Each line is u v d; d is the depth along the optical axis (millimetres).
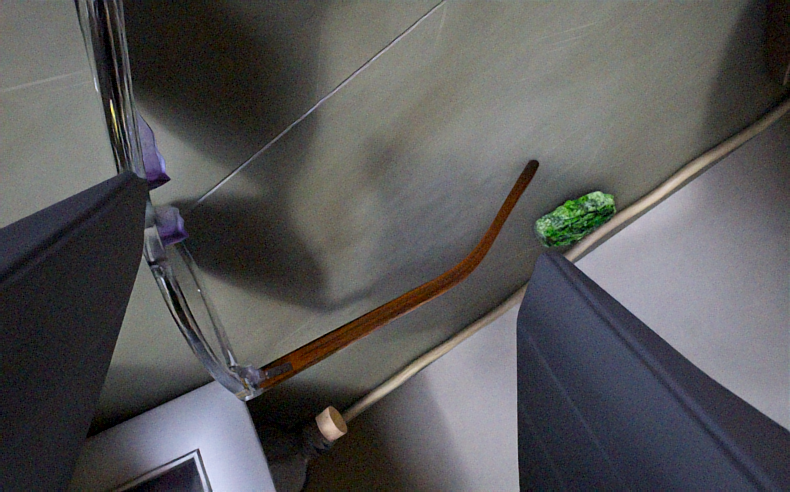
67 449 61
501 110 193
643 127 242
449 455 364
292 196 179
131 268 72
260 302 213
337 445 402
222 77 139
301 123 160
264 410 280
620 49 197
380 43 152
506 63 178
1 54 114
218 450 222
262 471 220
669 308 340
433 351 311
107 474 217
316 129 164
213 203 167
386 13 146
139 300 184
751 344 314
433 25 155
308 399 292
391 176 193
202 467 219
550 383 70
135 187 67
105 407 219
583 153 236
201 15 126
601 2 177
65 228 53
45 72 120
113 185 65
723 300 328
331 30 143
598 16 181
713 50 223
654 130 247
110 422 228
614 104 220
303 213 187
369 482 381
